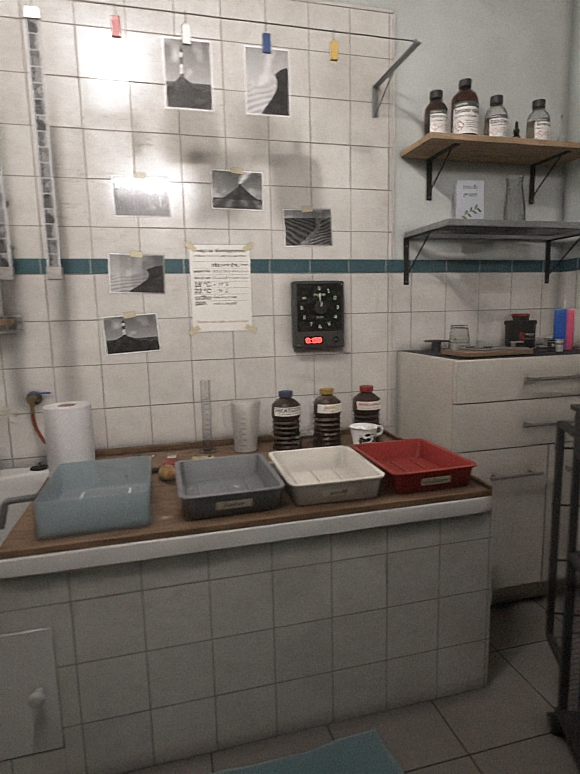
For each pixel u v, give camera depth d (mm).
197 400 1791
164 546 1117
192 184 1688
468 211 1863
